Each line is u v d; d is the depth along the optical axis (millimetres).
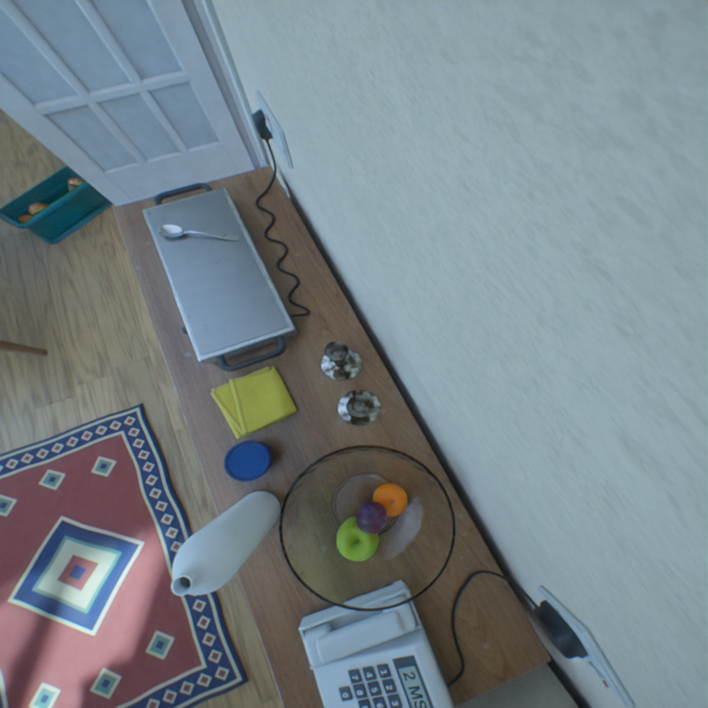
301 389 613
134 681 1079
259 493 529
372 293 500
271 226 735
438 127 162
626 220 100
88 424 1347
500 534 480
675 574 159
